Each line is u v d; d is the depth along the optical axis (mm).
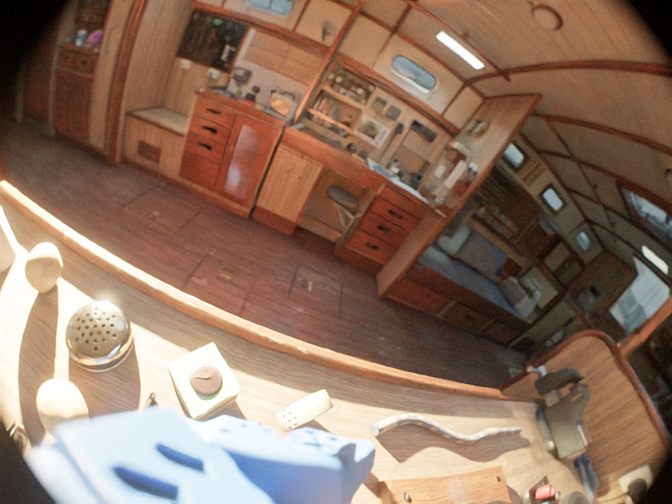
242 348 247
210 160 1581
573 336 561
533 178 1920
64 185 1004
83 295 170
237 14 1256
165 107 1679
